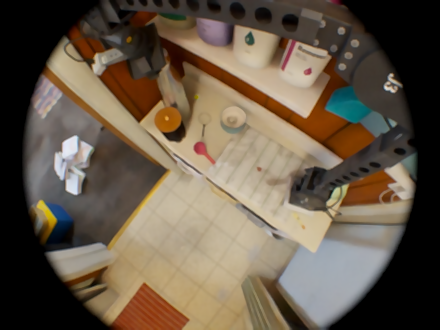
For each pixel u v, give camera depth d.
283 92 0.370
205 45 0.410
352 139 0.495
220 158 0.651
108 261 1.263
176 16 0.389
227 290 1.289
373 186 0.590
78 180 1.442
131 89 0.578
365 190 0.643
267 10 0.164
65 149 1.464
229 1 0.148
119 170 1.565
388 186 0.531
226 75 0.638
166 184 1.528
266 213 0.596
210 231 1.418
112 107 0.541
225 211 1.462
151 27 0.366
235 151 0.659
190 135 0.680
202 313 1.239
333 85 0.402
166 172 1.555
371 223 0.810
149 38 0.346
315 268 0.982
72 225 1.422
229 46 0.409
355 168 0.269
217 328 1.204
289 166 0.641
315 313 0.725
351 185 0.684
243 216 1.450
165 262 1.350
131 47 0.313
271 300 0.899
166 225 1.432
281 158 0.650
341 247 0.896
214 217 1.449
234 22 0.166
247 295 1.046
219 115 0.703
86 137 1.663
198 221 1.440
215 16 0.170
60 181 1.536
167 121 0.563
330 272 0.845
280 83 0.377
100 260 1.186
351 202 0.795
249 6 0.144
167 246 1.385
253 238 1.400
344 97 0.327
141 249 1.377
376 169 0.240
